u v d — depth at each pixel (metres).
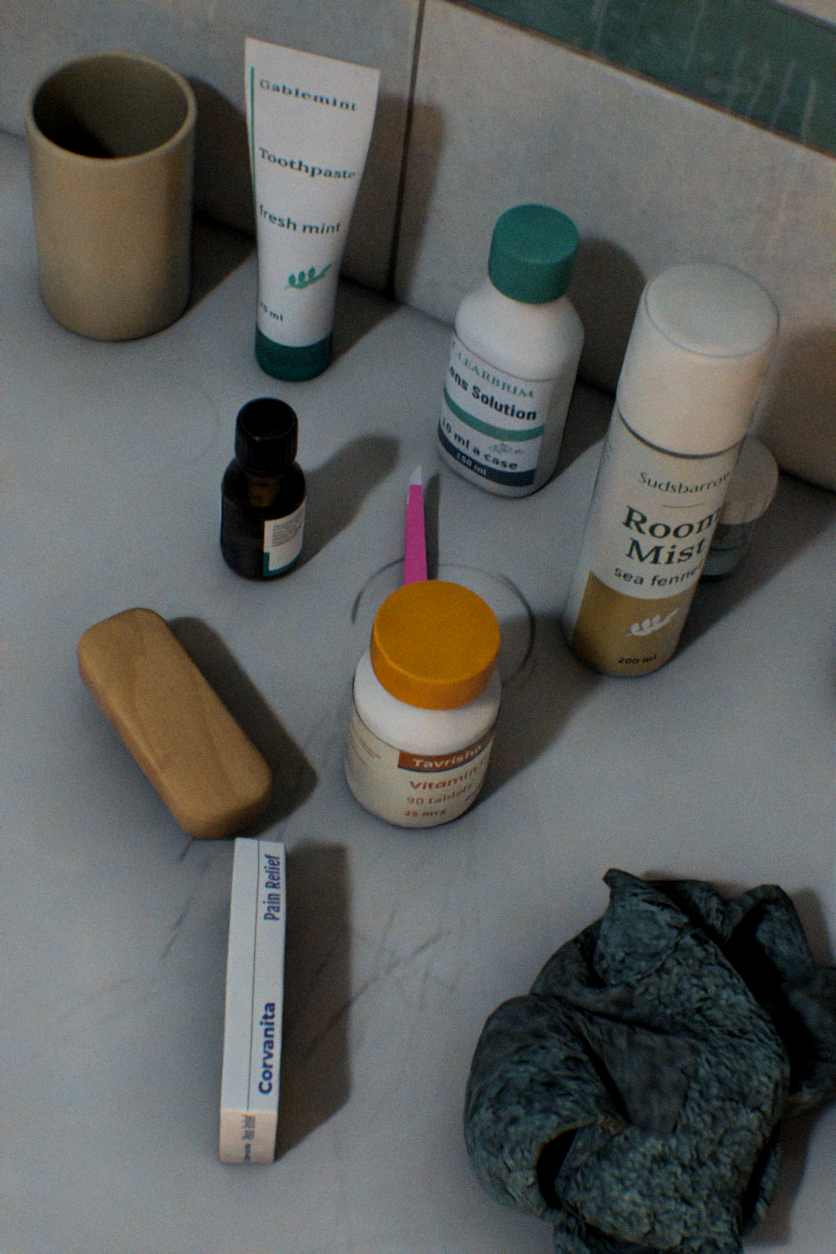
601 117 0.806
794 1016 0.729
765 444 0.895
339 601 0.836
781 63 0.748
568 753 0.806
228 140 0.913
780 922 0.742
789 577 0.865
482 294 0.809
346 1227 0.690
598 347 0.900
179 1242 0.682
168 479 0.864
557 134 0.823
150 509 0.854
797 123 0.765
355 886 0.764
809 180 0.781
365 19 0.826
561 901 0.769
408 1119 0.714
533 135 0.829
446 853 0.776
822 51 0.736
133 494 0.858
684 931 0.703
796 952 0.740
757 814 0.798
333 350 0.913
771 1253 0.698
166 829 0.770
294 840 0.773
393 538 0.857
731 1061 0.679
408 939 0.754
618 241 0.850
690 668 0.834
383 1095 0.719
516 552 0.859
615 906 0.723
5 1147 0.694
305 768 0.791
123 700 0.759
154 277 0.878
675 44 0.764
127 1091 0.710
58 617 0.819
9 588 0.825
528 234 0.781
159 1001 0.731
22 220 0.942
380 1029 0.733
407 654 0.712
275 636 0.824
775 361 0.857
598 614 0.801
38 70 0.936
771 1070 0.682
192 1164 0.698
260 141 0.812
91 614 0.822
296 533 0.821
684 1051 0.678
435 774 0.746
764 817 0.797
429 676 0.707
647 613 0.792
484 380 0.825
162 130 0.879
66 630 0.816
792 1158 0.719
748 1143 0.673
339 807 0.782
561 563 0.858
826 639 0.849
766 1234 0.702
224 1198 0.692
